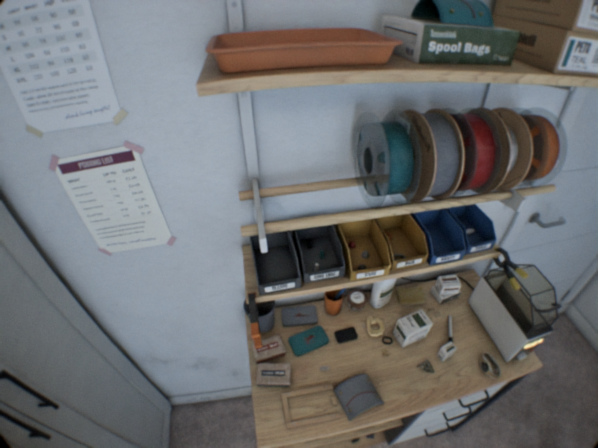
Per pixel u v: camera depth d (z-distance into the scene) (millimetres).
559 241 1247
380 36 455
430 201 654
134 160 648
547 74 449
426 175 586
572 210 1115
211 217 792
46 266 734
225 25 520
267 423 771
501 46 450
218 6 497
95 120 572
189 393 1461
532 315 752
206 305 1017
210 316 1061
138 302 947
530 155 586
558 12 422
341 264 765
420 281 1131
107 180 663
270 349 921
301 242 859
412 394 820
